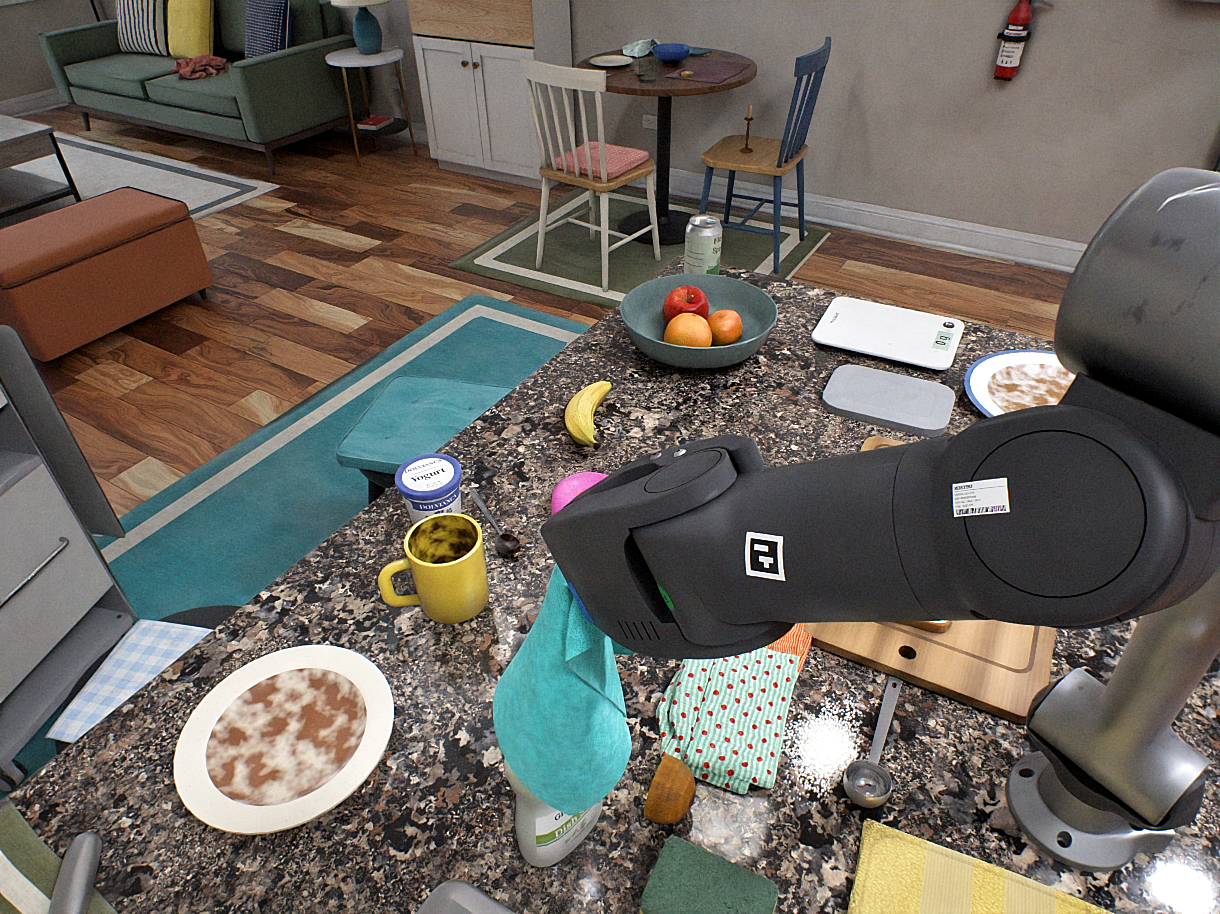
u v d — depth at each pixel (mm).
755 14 3675
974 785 721
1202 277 210
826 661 830
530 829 637
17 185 4293
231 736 769
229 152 5109
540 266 3656
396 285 3574
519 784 592
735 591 322
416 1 4179
